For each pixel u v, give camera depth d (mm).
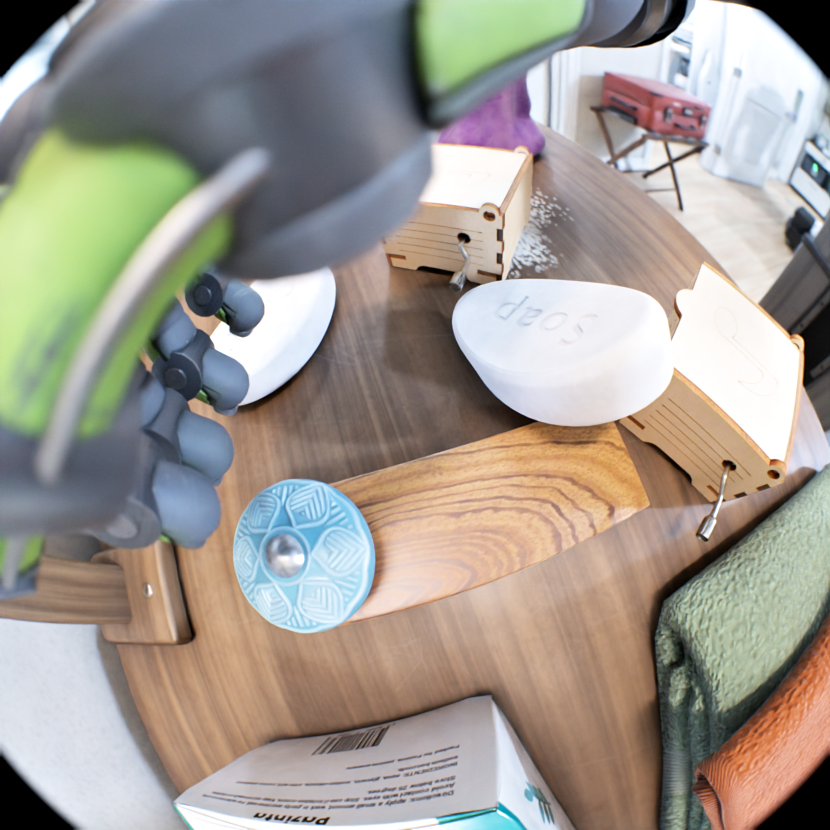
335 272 189
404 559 106
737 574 73
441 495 115
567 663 97
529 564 104
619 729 77
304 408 157
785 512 76
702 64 770
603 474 117
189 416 64
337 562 80
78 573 93
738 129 918
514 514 112
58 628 93
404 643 111
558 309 106
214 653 117
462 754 59
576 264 163
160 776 81
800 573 54
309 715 102
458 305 137
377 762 65
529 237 175
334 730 98
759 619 55
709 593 75
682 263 153
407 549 108
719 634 62
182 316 67
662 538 107
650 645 91
